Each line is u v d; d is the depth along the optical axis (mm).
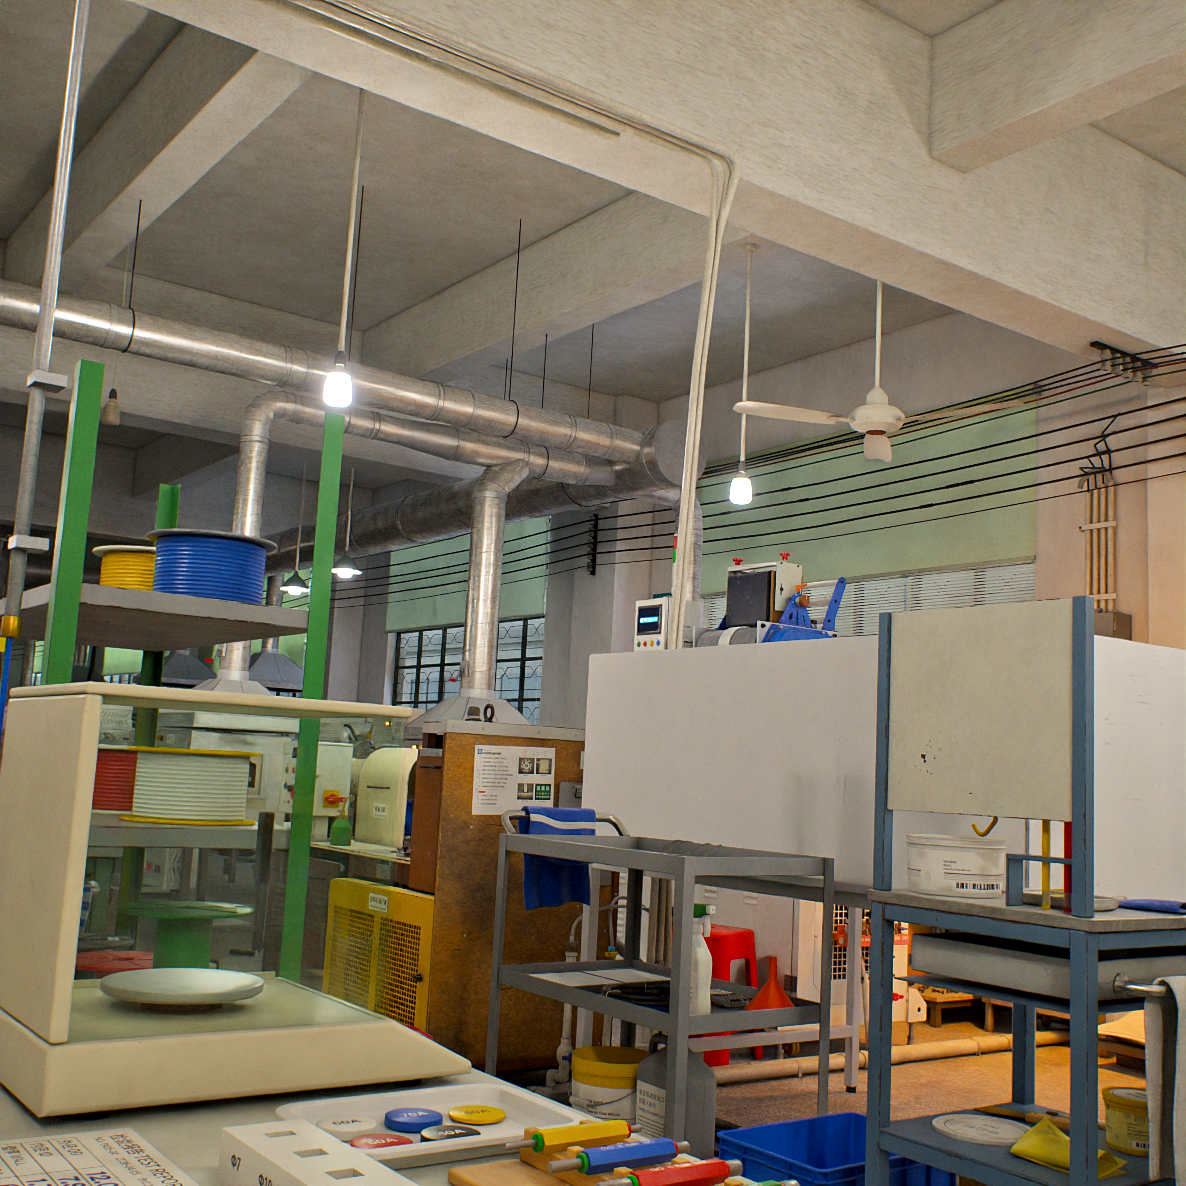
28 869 921
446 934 4106
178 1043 879
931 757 2297
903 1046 5131
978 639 2248
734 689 3519
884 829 2355
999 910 2141
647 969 3497
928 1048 5107
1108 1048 5150
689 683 3677
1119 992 2025
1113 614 7687
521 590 13108
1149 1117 1980
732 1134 2647
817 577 9852
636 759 3817
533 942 4287
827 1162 2797
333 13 3842
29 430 2013
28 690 983
